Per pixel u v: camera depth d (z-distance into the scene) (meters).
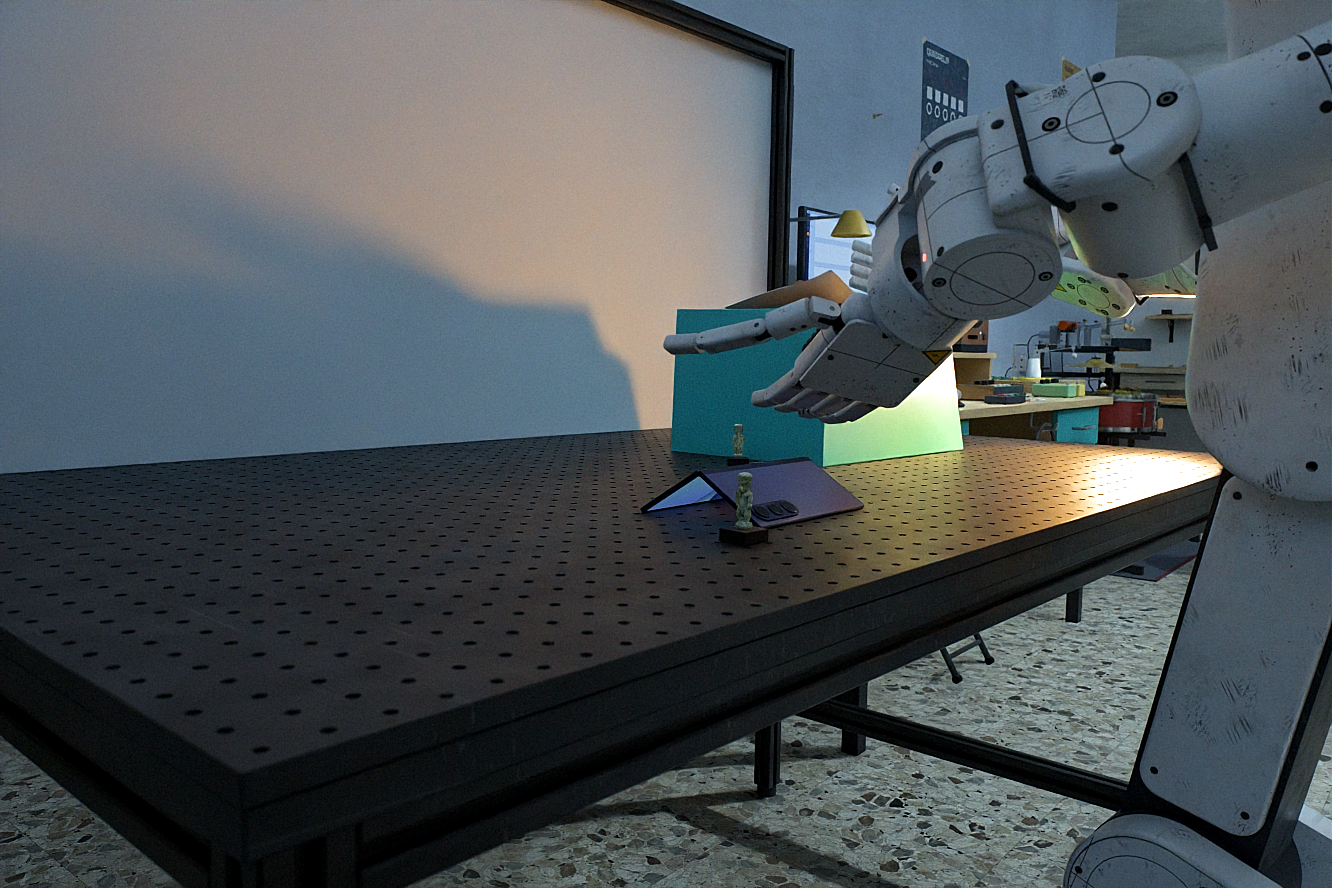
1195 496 1.135
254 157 1.195
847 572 0.635
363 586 0.577
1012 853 1.793
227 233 1.177
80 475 1.027
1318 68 0.497
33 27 1.019
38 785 2.000
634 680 0.462
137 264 1.107
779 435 1.252
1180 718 0.796
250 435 1.214
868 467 1.221
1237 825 0.770
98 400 1.086
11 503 0.846
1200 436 0.730
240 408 1.203
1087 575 0.922
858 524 0.813
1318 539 0.724
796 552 0.696
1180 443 6.748
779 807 1.959
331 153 1.267
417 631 0.488
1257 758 0.758
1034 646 3.072
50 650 0.449
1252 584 0.756
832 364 0.701
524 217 1.503
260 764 0.331
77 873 1.673
